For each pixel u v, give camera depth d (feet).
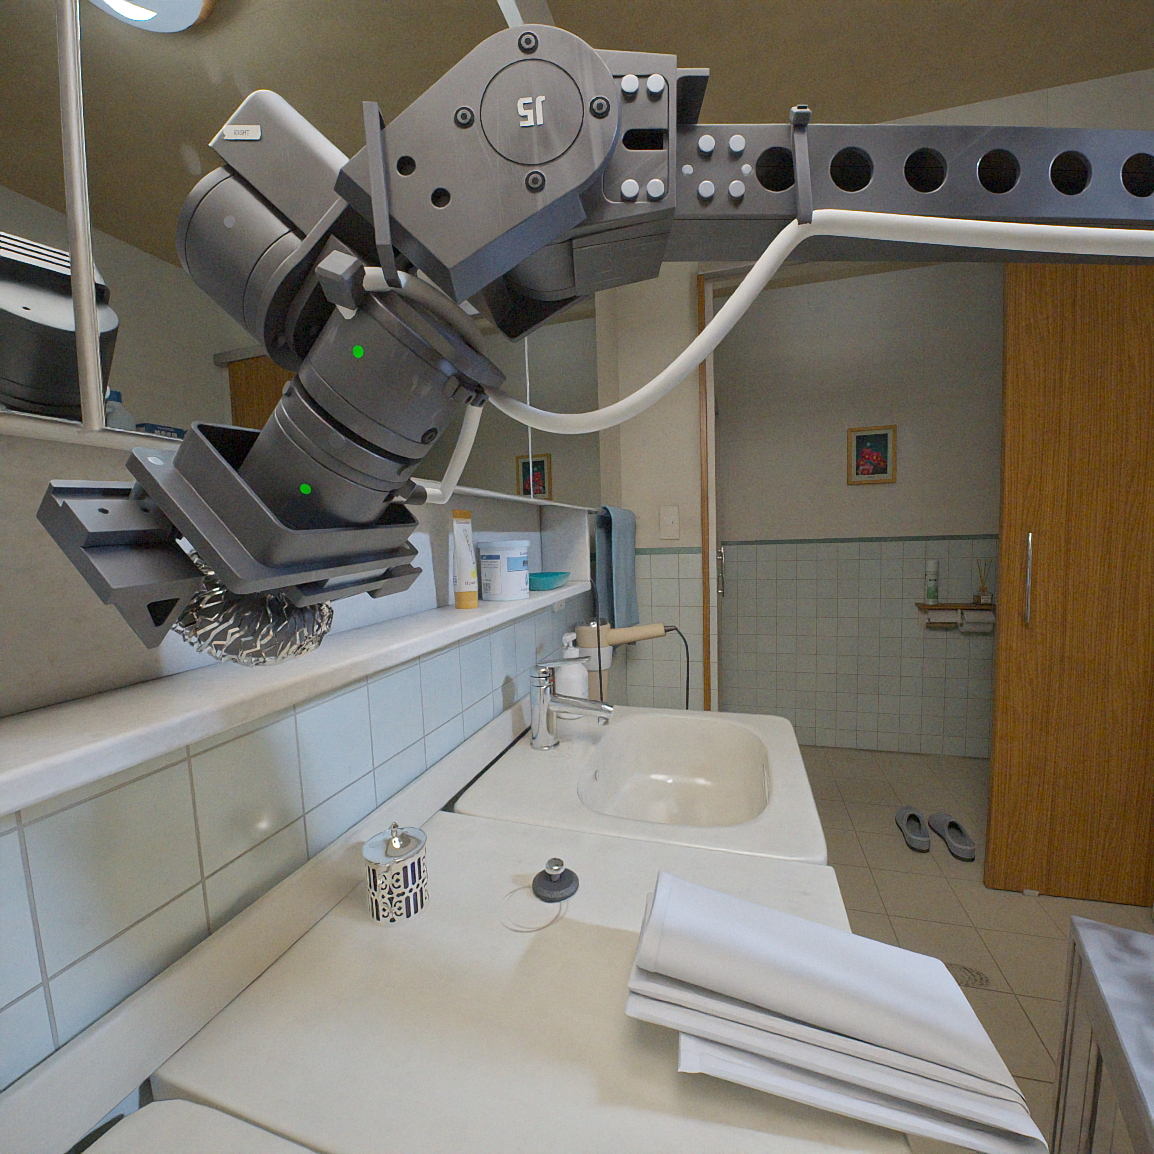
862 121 4.950
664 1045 1.147
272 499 0.647
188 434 0.613
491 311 0.703
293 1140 0.983
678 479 5.864
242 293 0.593
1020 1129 0.861
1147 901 4.757
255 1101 1.042
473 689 2.634
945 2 3.767
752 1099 1.024
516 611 2.232
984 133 0.582
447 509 2.309
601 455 5.174
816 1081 0.977
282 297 0.588
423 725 2.211
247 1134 0.979
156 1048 1.101
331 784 1.702
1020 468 4.783
